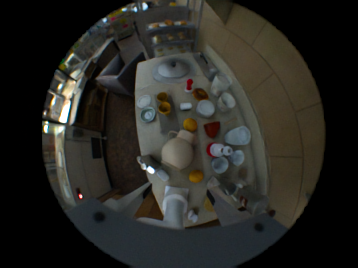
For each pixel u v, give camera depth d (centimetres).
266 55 15.2
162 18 35.9
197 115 45.3
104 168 107.3
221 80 36.2
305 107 8.9
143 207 65.5
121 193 112.9
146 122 43.9
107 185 98.2
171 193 32.8
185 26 34.6
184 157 28.4
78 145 63.6
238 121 45.8
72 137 54.4
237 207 36.9
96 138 105.0
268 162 31.4
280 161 23.2
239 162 37.4
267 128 30.5
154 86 47.7
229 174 40.8
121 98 142.4
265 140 33.0
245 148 43.4
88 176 67.2
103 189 85.3
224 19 16.9
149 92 46.9
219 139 43.7
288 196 14.3
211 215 36.2
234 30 19.4
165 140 42.8
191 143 34.9
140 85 47.8
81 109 86.5
